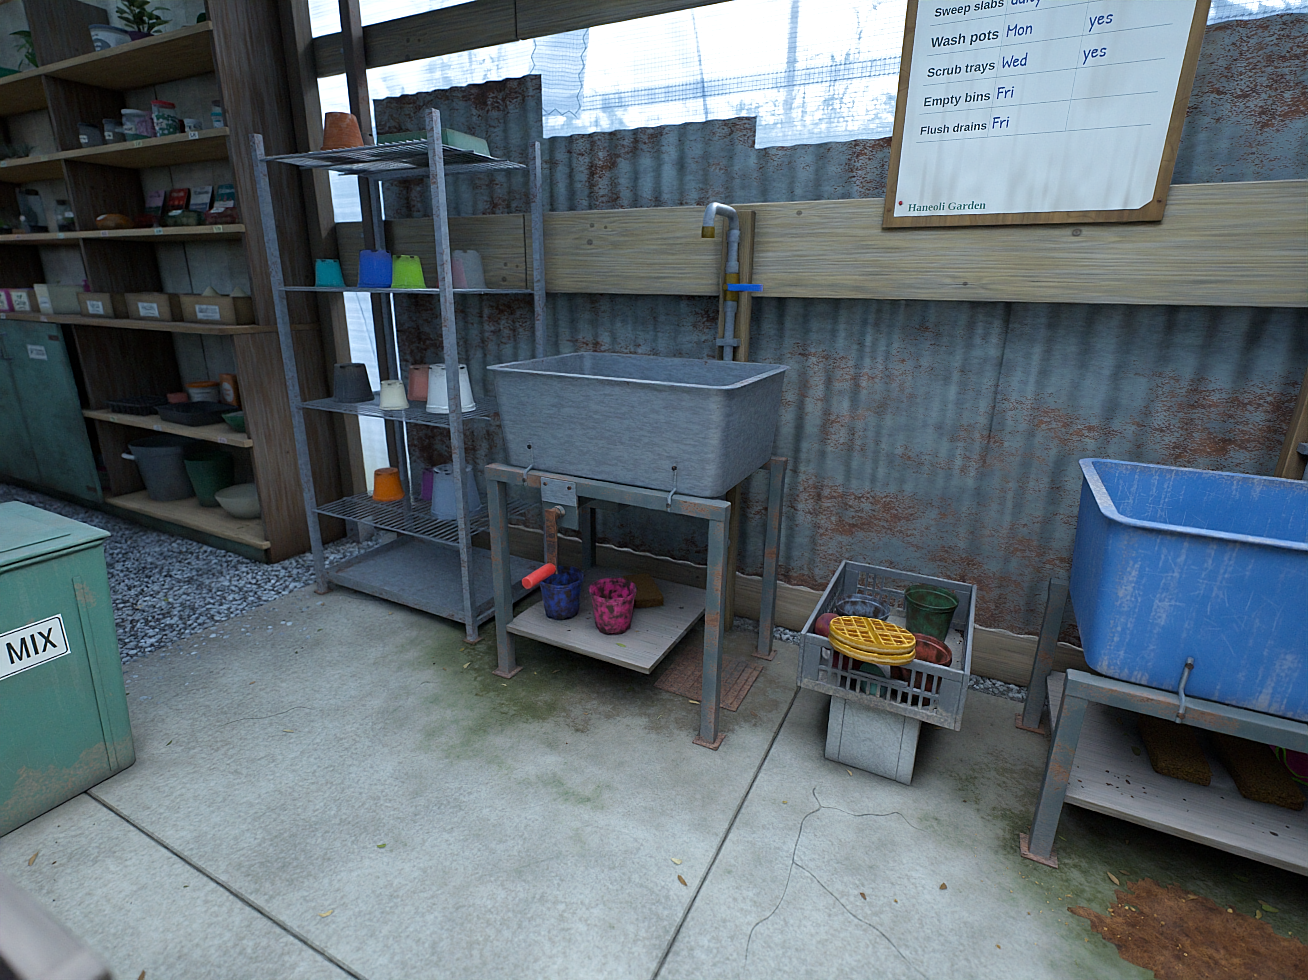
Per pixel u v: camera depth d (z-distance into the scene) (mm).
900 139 1536
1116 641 1134
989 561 1782
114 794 1396
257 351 2348
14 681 1251
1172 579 1064
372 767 1483
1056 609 1545
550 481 1579
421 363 2565
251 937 1096
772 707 1713
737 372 1768
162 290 3033
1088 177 1395
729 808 1380
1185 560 1047
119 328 2897
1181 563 1051
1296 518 1307
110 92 2747
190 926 1114
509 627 1788
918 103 1500
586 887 1195
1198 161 1377
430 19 2041
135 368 2974
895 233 1601
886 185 1655
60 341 2741
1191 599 1061
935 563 1850
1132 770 1281
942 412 1738
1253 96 1317
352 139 1872
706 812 1369
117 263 2856
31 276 3446
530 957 1070
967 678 1292
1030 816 1370
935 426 1761
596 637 1737
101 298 2606
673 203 1933
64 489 3084
